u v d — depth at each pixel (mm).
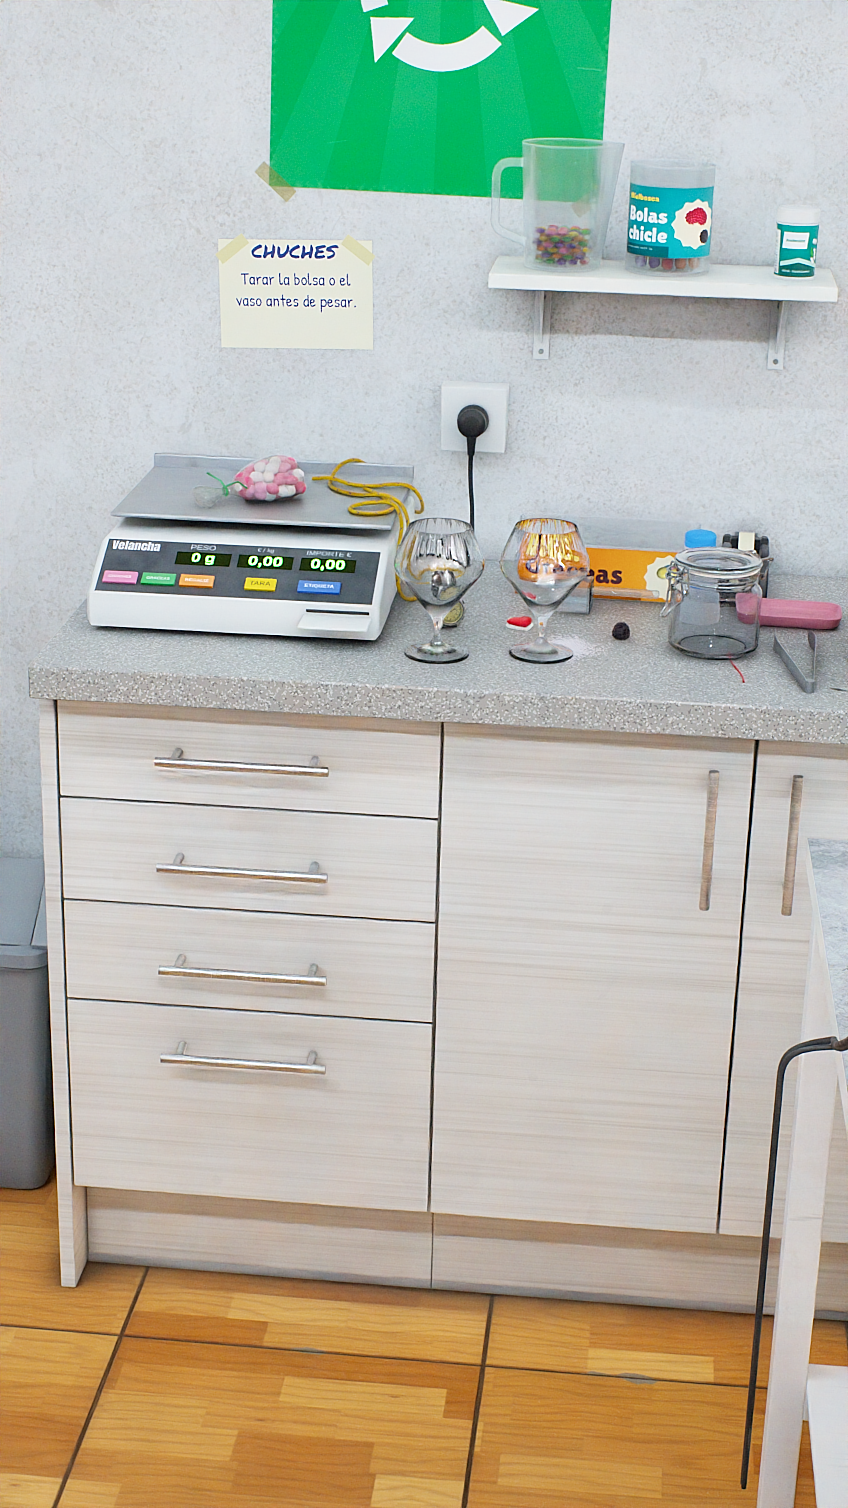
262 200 2940
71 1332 2851
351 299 2971
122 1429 2673
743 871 2645
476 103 2869
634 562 2874
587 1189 2812
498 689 2565
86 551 3130
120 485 3092
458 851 2674
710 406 2971
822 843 2228
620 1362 2819
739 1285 2912
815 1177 2318
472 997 2738
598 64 2837
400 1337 2858
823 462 2981
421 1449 2651
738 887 2653
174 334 3013
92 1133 2859
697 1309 2928
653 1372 2801
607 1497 2578
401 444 3032
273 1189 2859
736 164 2862
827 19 2791
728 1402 2748
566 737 2611
